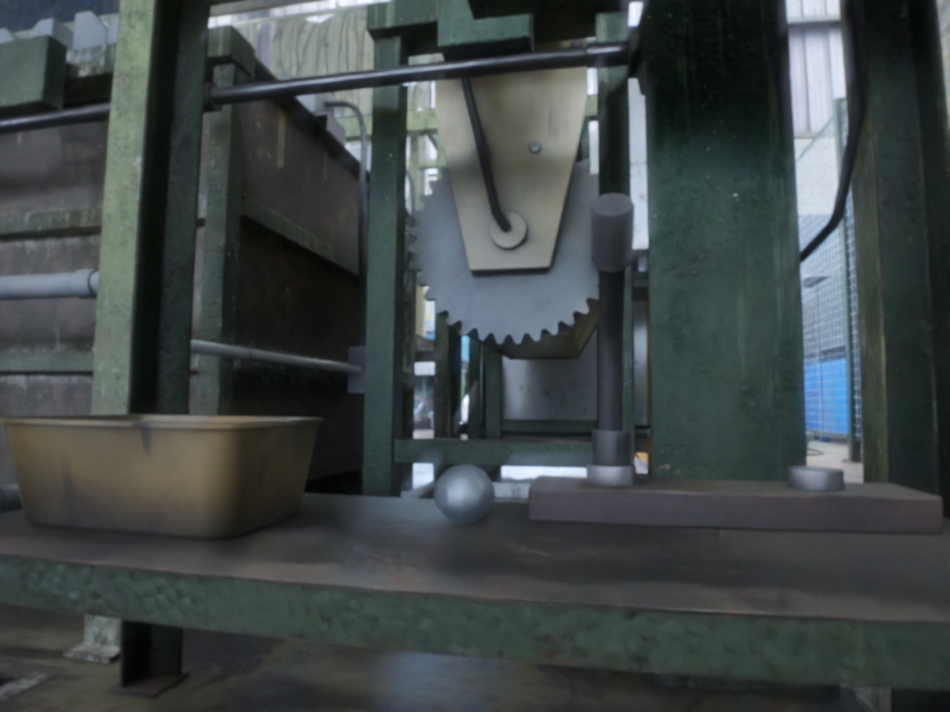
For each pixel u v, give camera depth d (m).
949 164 0.501
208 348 0.910
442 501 0.472
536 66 0.862
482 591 0.313
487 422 2.061
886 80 0.554
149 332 0.674
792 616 0.276
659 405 0.683
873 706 0.583
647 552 0.396
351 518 0.505
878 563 0.363
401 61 1.009
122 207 0.760
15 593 0.362
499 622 0.303
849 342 3.155
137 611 0.344
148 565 0.350
